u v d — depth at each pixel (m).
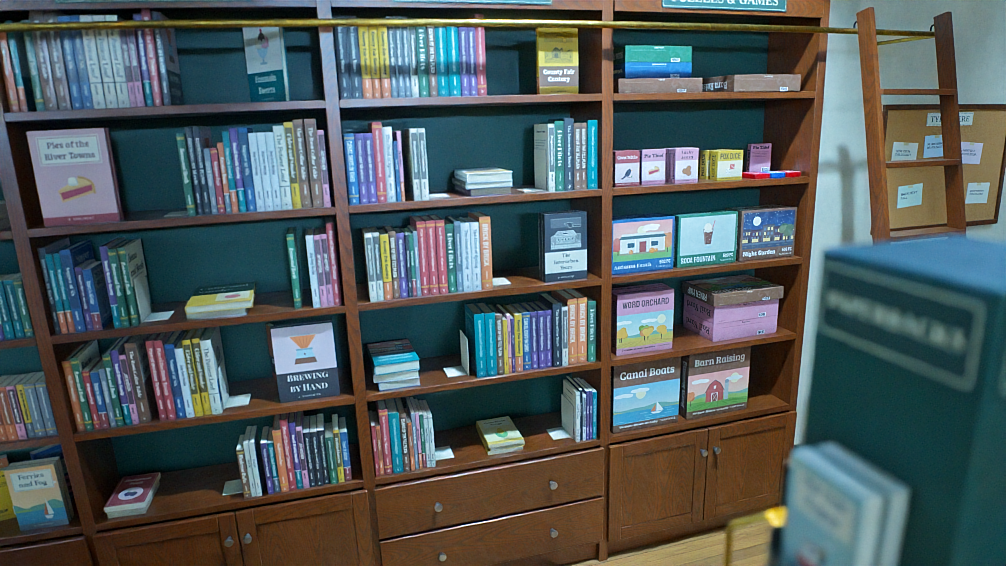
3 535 1.919
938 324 0.586
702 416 2.580
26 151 1.769
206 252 2.149
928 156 2.927
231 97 2.058
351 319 2.051
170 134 2.032
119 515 2.012
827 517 0.671
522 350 2.268
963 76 2.895
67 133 1.729
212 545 2.083
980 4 2.828
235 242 2.168
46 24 1.573
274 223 2.189
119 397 1.929
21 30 1.563
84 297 1.832
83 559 1.968
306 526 2.161
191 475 2.258
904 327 0.623
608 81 2.103
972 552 0.600
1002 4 2.864
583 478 2.427
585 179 2.185
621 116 2.452
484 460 2.311
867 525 0.628
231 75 2.042
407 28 1.921
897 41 2.555
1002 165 3.074
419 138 1.990
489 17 2.226
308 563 2.196
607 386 2.382
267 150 1.879
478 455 2.346
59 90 1.700
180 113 1.773
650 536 2.655
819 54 2.303
